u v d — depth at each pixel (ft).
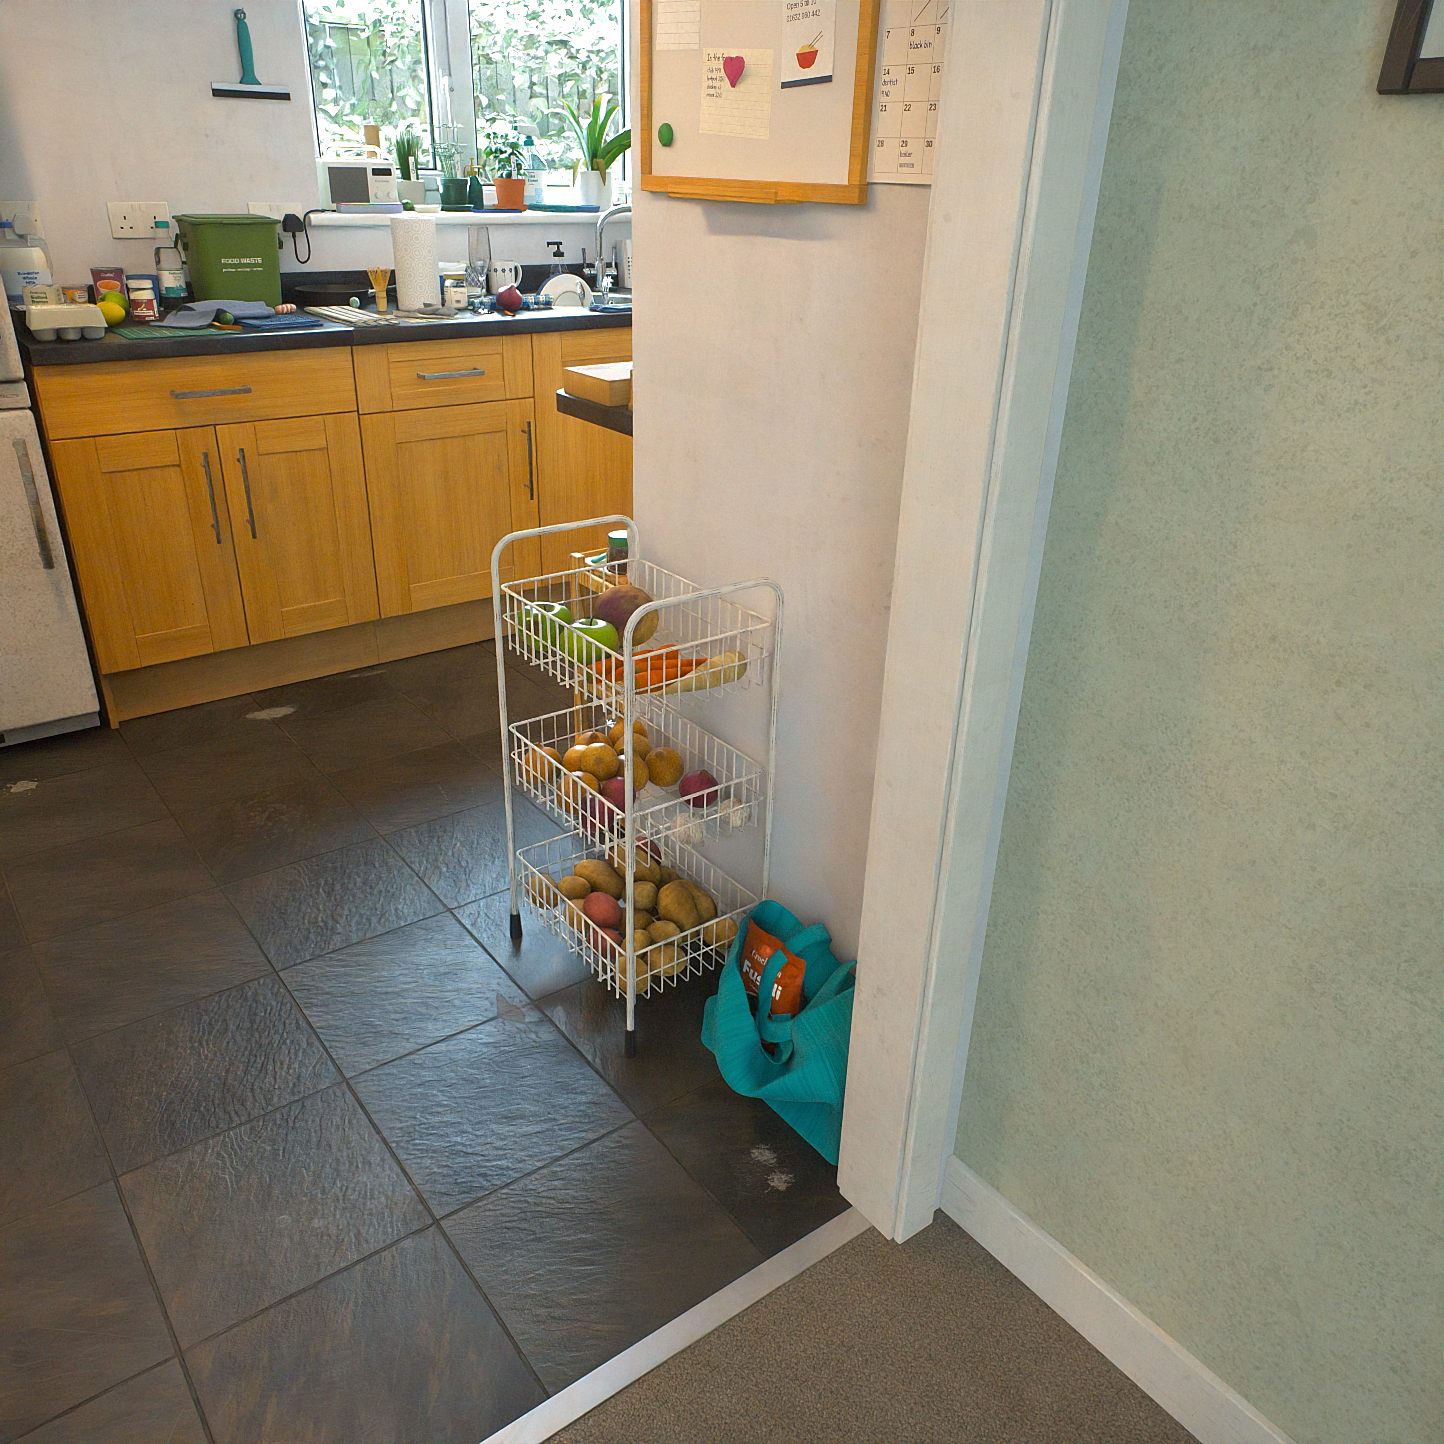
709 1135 5.756
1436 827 3.237
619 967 6.264
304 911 7.363
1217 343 3.400
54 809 8.418
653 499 6.544
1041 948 4.538
